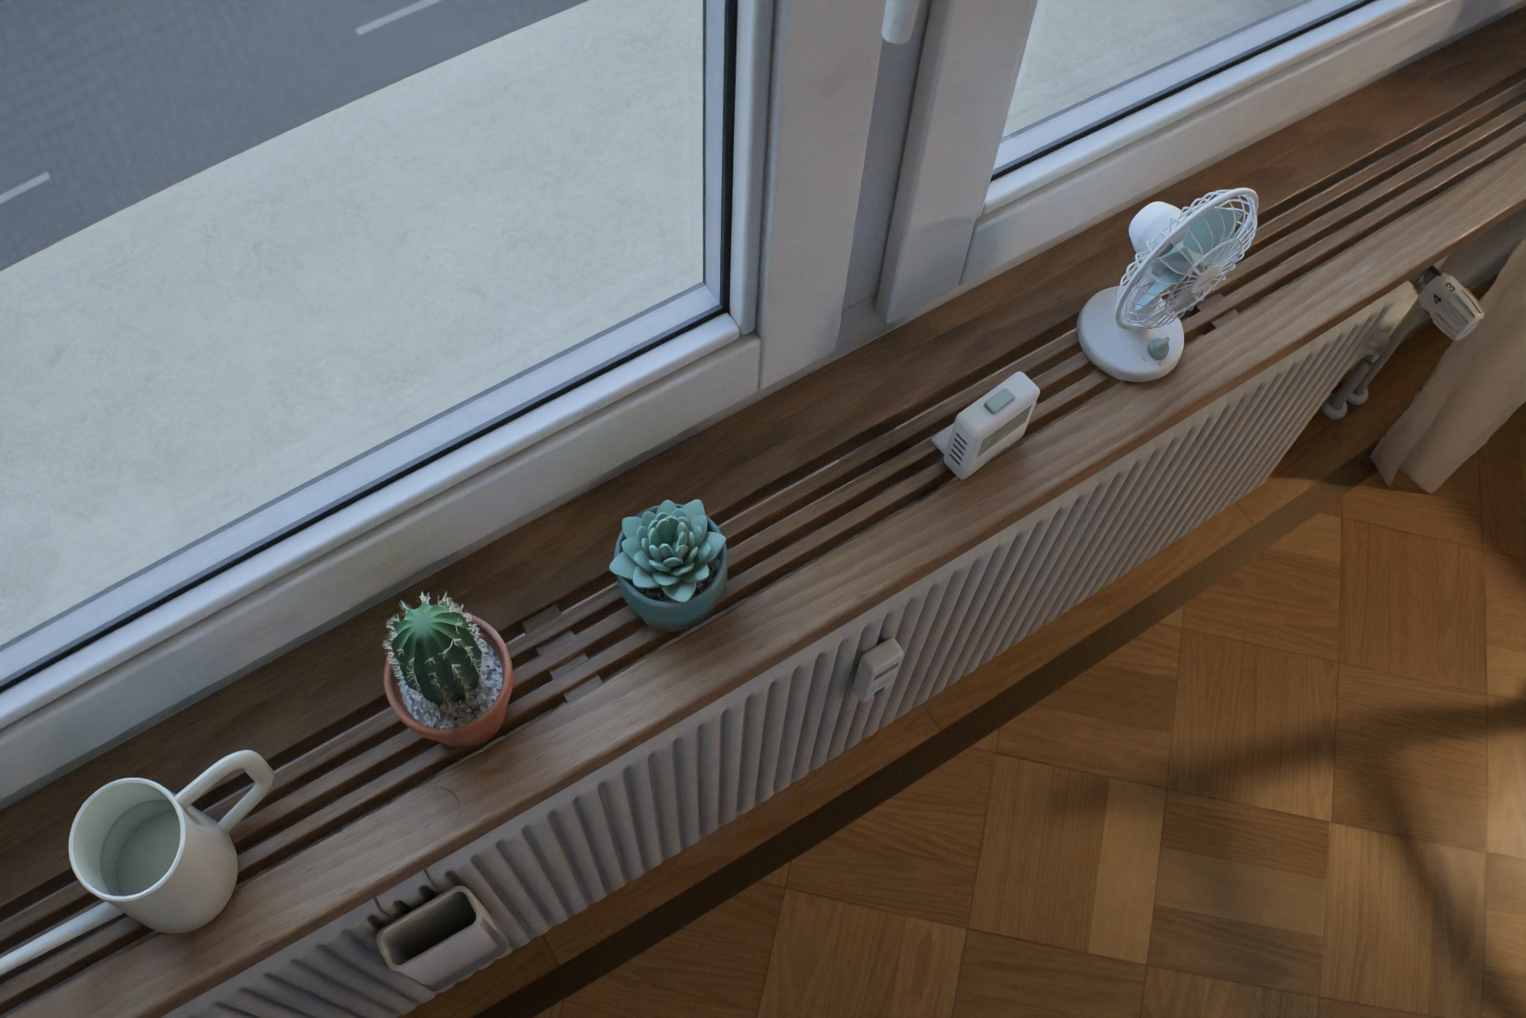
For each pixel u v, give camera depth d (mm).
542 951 1709
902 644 1359
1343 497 2043
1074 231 1172
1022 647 1919
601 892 1509
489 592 1009
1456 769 1838
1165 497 1518
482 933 1159
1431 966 1706
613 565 940
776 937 1724
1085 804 1812
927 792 1818
